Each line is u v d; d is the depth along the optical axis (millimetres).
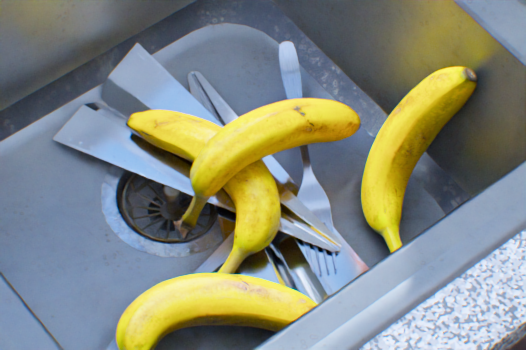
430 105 1136
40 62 1217
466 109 1161
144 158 1213
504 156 1148
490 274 980
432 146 1220
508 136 1134
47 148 1226
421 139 1165
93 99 1254
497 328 958
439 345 949
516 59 1085
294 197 1190
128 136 1223
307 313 953
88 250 1177
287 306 1111
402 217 1214
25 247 1173
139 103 1239
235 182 1162
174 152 1198
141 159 1213
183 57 1288
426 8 1141
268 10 1304
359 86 1258
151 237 1193
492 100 1130
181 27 1294
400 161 1177
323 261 1168
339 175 1233
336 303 957
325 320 950
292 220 1186
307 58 1284
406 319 957
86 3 1207
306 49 1285
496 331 957
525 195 1014
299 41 1289
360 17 1215
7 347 922
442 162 1217
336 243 1171
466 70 1118
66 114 1244
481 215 1003
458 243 989
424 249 985
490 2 1108
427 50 1165
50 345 926
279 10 1300
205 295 1107
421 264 978
